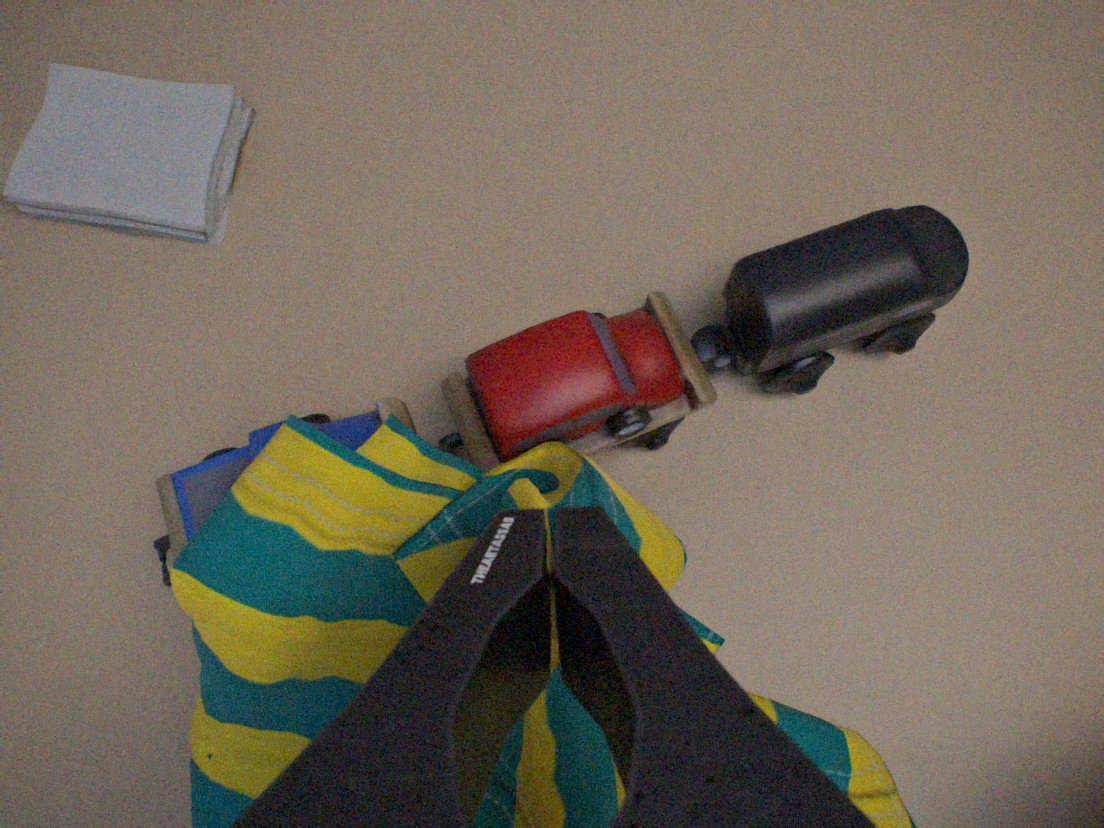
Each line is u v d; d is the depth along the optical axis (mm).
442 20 279
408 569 197
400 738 116
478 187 262
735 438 239
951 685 220
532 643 147
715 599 227
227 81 275
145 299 256
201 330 253
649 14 276
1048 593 225
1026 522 230
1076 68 266
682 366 212
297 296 255
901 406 239
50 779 221
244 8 282
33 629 231
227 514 172
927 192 256
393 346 249
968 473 234
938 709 218
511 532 155
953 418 238
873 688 220
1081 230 251
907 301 205
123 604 232
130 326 254
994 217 254
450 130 268
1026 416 237
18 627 232
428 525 195
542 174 263
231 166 259
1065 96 263
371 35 278
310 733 208
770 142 263
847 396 241
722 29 274
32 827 218
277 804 108
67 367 251
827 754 207
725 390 242
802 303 200
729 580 228
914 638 223
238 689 184
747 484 235
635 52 273
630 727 124
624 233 256
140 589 233
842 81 267
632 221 257
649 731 115
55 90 260
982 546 229
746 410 241
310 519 173
